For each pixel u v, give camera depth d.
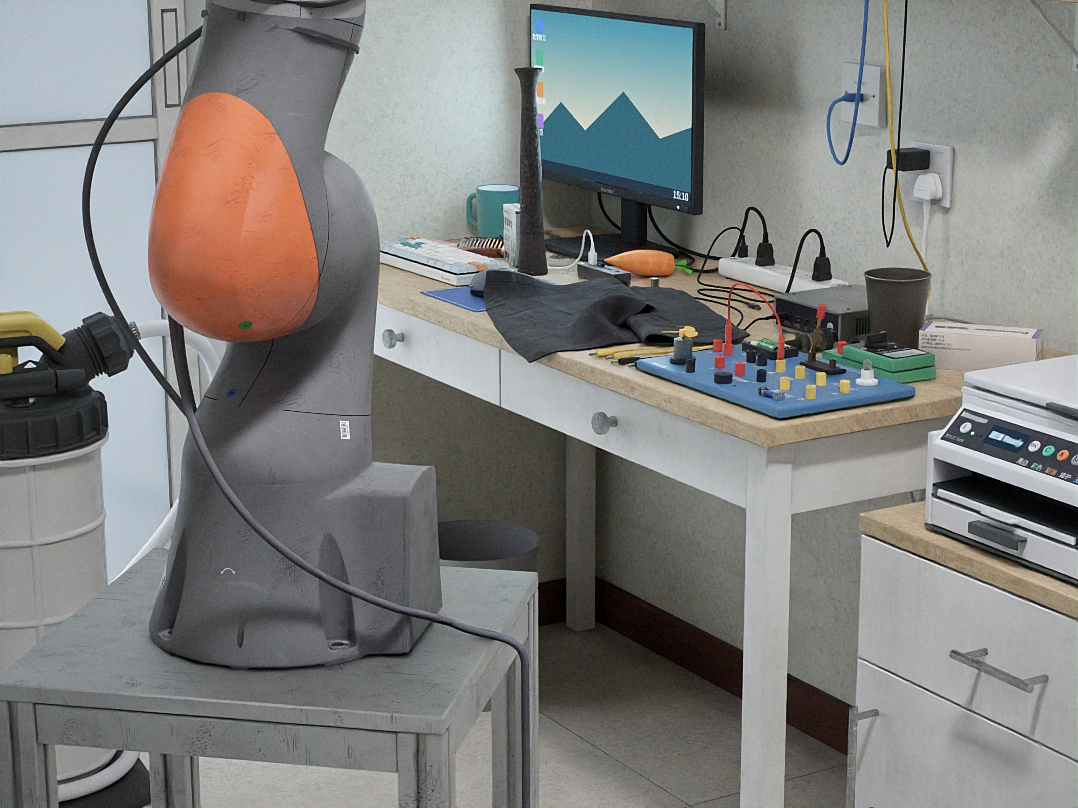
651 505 3.940
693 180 3.445
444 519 3.960
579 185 3.731
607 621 4.097
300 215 1.869
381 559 1.966
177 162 1.864
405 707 1.856
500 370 3.163
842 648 3.515
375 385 3.830
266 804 3.349
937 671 2.586
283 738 1.871
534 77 3.436
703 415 2.699
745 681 2.722
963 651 2.542
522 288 3.320
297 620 1.942
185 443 1.993
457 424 3.933
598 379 2.895
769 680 2.699
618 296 3.124
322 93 1.870
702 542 3.816
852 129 3.040
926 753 2.623
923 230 3.182
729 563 3.755
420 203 3.802
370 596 1.943
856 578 3.462
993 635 2.494
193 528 1.970
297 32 1.848
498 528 3.825
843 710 3.514
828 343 2.963
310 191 1.875
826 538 3.514
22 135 3.531
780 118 3.477
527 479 4.035
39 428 3.165
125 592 2.141
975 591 2.511
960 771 2.574
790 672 3.644
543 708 3.716
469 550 3.839
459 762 3.500
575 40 3.681
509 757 2.217
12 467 3.168
